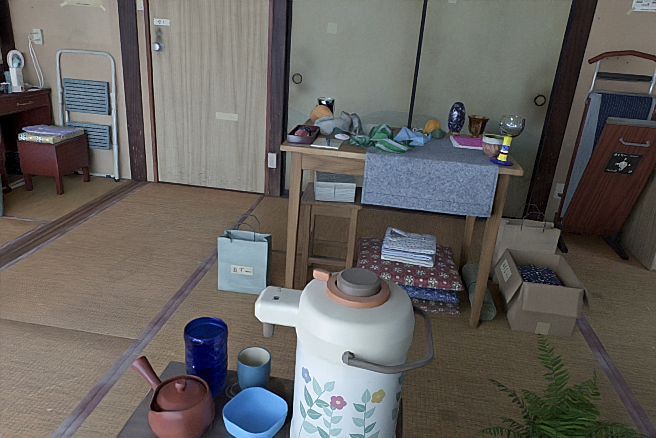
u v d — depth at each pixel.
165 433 0.803
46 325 1.881
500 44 2.915
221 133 3.359
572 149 3.053
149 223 2.854
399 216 3.249
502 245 2.379
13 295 2.058
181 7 3.105
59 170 3.122
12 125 3.500
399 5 2.953
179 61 3.227
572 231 3.035
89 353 1.746
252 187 3.466
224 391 0.963
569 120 2.996
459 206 1.848
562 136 3.023
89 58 3.307
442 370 1.797
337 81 3.164
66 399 1.535
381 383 0.727
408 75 3.086
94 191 3.287
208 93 3.274
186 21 3.130
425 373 1.774
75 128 3.307
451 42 2.950
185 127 3.382
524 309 1.987
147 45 3.205
